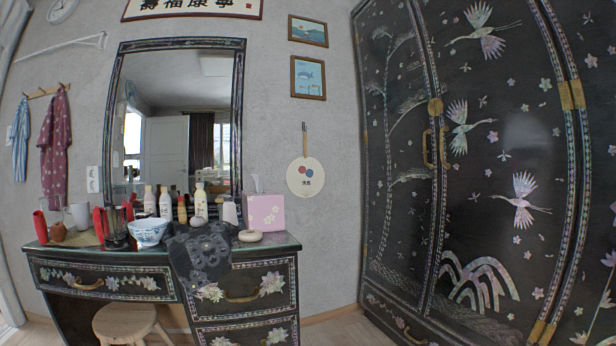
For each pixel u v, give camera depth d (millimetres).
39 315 413
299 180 956
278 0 897
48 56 435
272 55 908
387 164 871
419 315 650
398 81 754
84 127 600
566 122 210
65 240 349
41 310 430
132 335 377
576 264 176
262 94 903
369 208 1007
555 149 247
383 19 760
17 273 373
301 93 951
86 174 618
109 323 384
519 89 315
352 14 977
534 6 186
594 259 133
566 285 188
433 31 534
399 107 771
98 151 640
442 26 493
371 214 991
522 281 310
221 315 461
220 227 539
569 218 212
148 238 423
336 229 1063
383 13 749
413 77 674
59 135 501
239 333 478
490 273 410
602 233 124
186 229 551
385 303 856
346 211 1080
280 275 516
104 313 417
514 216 361
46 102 480
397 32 700
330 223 1049
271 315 510
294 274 529
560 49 172
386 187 883
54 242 312
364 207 1122
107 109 606
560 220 235
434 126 617
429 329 588
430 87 608
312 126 996
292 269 527
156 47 663
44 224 281
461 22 420
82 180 610
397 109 783
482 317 401
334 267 1071
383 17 756
